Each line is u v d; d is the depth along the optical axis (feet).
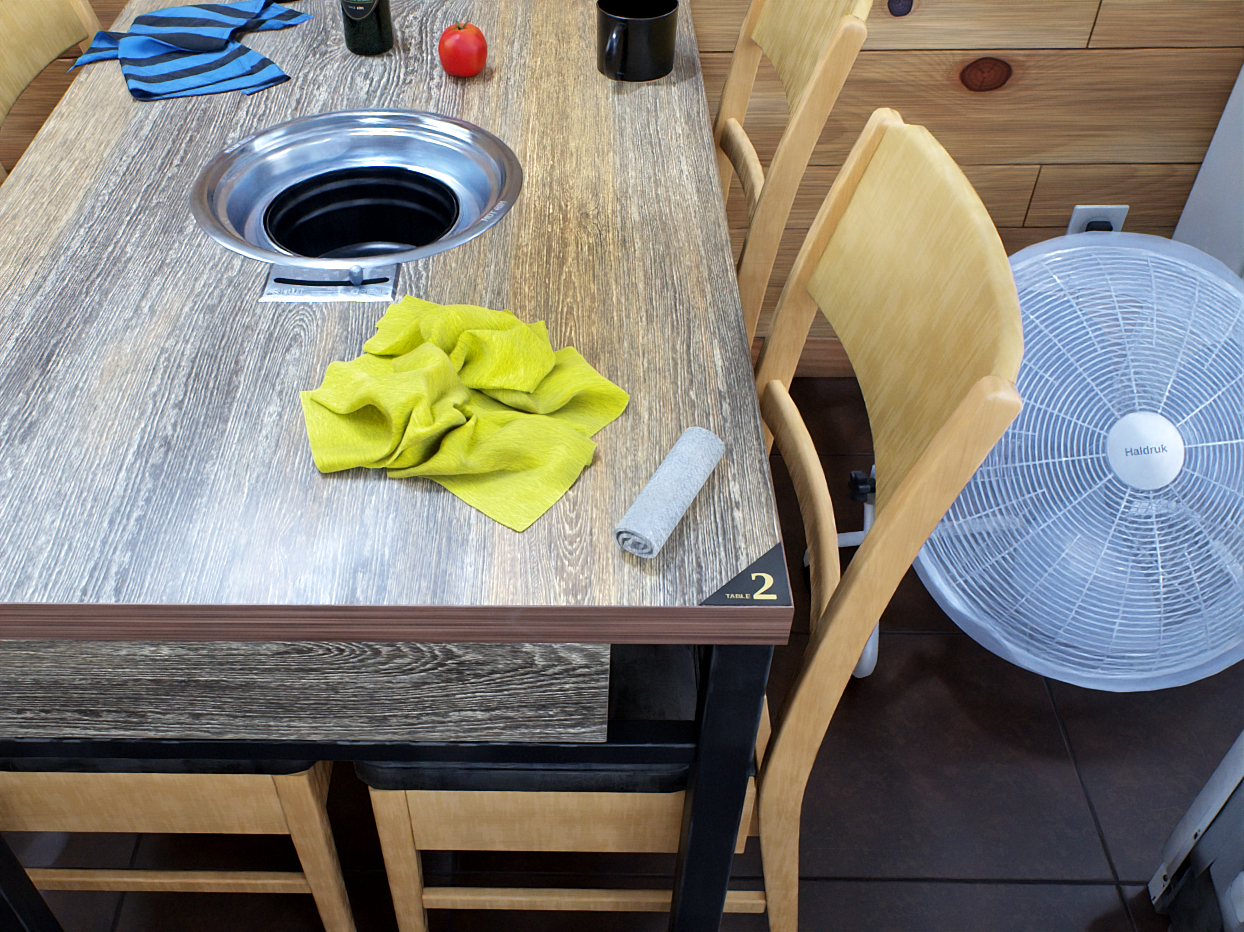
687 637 2.714
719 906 3.701
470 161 4.229
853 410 6.859
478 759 3.208
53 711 3.012
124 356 3.348
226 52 4.735
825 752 5.200
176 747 3.203
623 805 3.702
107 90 4.573
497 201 3.898
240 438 3.084
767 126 5.987
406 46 4.808
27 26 5.038
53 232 3.834
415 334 3.273
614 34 4.345
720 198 3.903
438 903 4.196
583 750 3.165
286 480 2.965
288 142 4.316
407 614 2.681
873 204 3.487
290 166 4.329
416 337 3.276
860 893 4.724
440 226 4.344
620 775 3.561
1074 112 5.895
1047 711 5.331
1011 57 5.709
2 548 2.815
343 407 3.093
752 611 2.644
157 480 2.975
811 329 6.854
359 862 4.865
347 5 4.617
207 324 3.451
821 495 3.679
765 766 3.549
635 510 2.733
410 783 3.604
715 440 2.908
